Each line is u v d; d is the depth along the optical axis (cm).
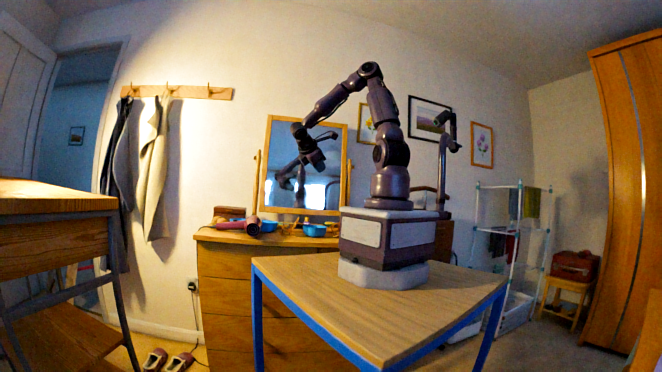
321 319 36.7
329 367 100.2
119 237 103.7
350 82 74.5
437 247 147.6
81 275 147.5
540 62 157.9
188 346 116.8
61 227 36.0
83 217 43.4
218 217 106.1
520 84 209.9
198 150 130.8
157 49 122.2
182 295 124.3
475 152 184.2
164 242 123.2
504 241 182.5
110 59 185.5
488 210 188.5
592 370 53.7
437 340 32.3
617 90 78.2
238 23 137.4
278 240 95.3
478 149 185.3
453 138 95.8
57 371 20.0
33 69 68.2
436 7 135.8
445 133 76.5
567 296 146.8
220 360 86.8
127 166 108.7
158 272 120.8
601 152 129.3
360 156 157.0
